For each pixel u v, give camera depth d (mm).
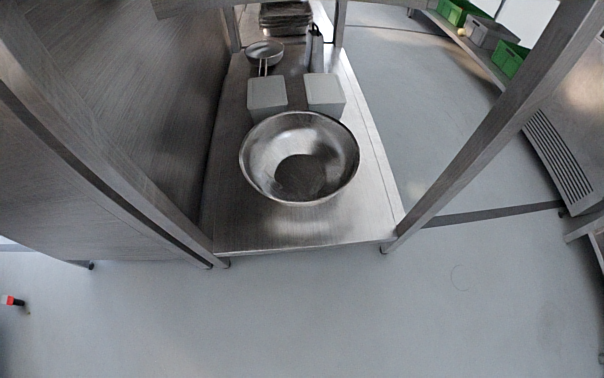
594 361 548
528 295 735
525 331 668
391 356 668
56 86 156
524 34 1346
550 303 709
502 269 795
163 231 493
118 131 344
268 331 708
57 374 545
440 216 909
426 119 1187
